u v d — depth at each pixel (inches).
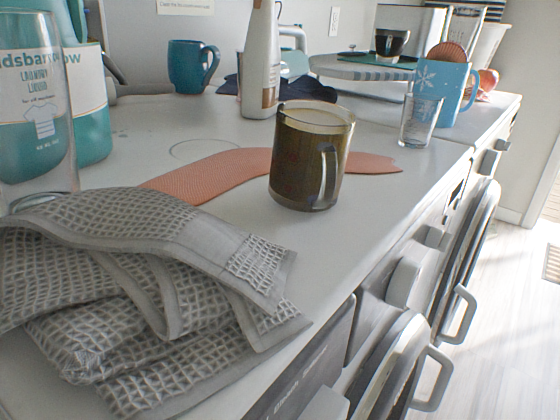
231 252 10.55
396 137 26.34
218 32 44.91
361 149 23.53
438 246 20.19
